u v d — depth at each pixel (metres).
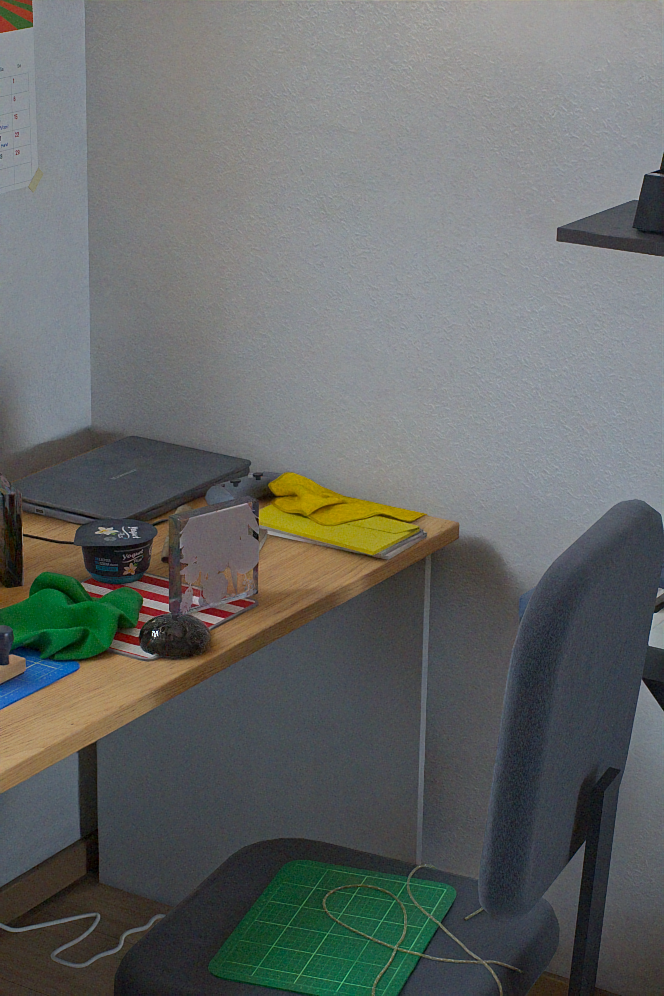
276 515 3.262
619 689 2.584
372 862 2.901
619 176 3.067
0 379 3.454
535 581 3.301
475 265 3.219
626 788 3.310
